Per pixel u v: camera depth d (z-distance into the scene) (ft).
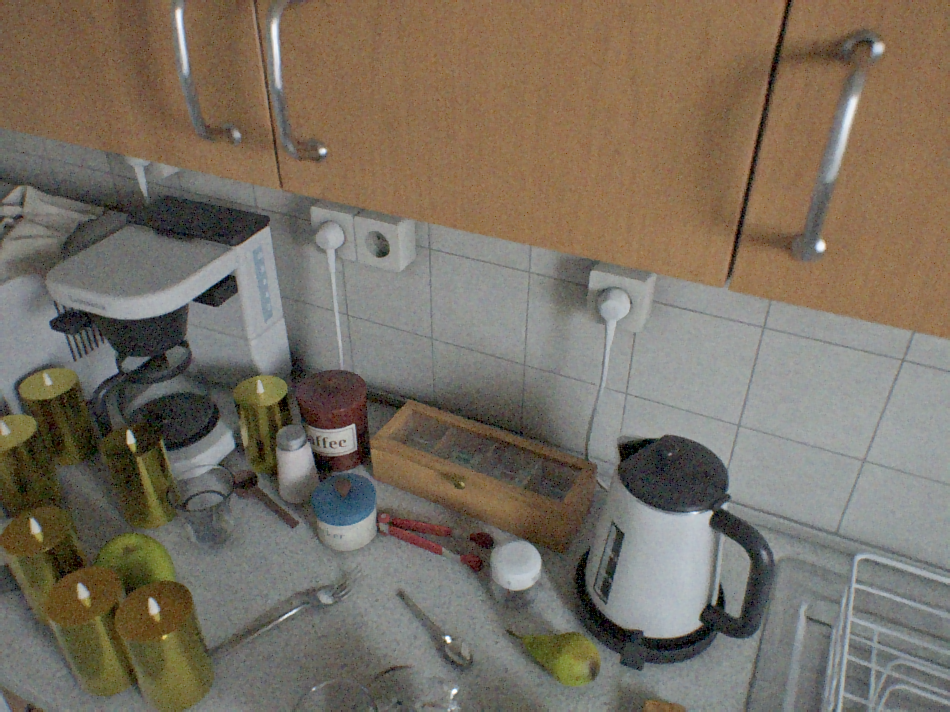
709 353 3.193
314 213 3.569
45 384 3.642
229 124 2.280
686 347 3.226
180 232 3.576
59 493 3.567
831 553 3.370
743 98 1.629
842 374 2.984
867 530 3.291
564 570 3.283
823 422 3.124
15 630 3.022
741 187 1.725
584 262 3.234
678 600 2.802
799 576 3.257
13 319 3.609
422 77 1.934
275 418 3.584
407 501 3.605
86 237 3.914
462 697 2.808
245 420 3.572
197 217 3.672
